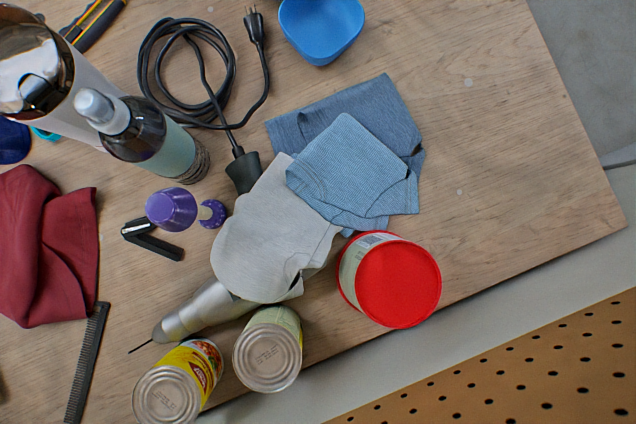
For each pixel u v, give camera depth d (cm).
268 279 39.2
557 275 44.8
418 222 46.7
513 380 24.9
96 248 46.3
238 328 46.2
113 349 46.0
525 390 23.4
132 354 46.0
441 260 46.5
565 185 46.9
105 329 46.1
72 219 45.3
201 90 47.3
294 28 46.9
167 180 46.9
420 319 35.1
